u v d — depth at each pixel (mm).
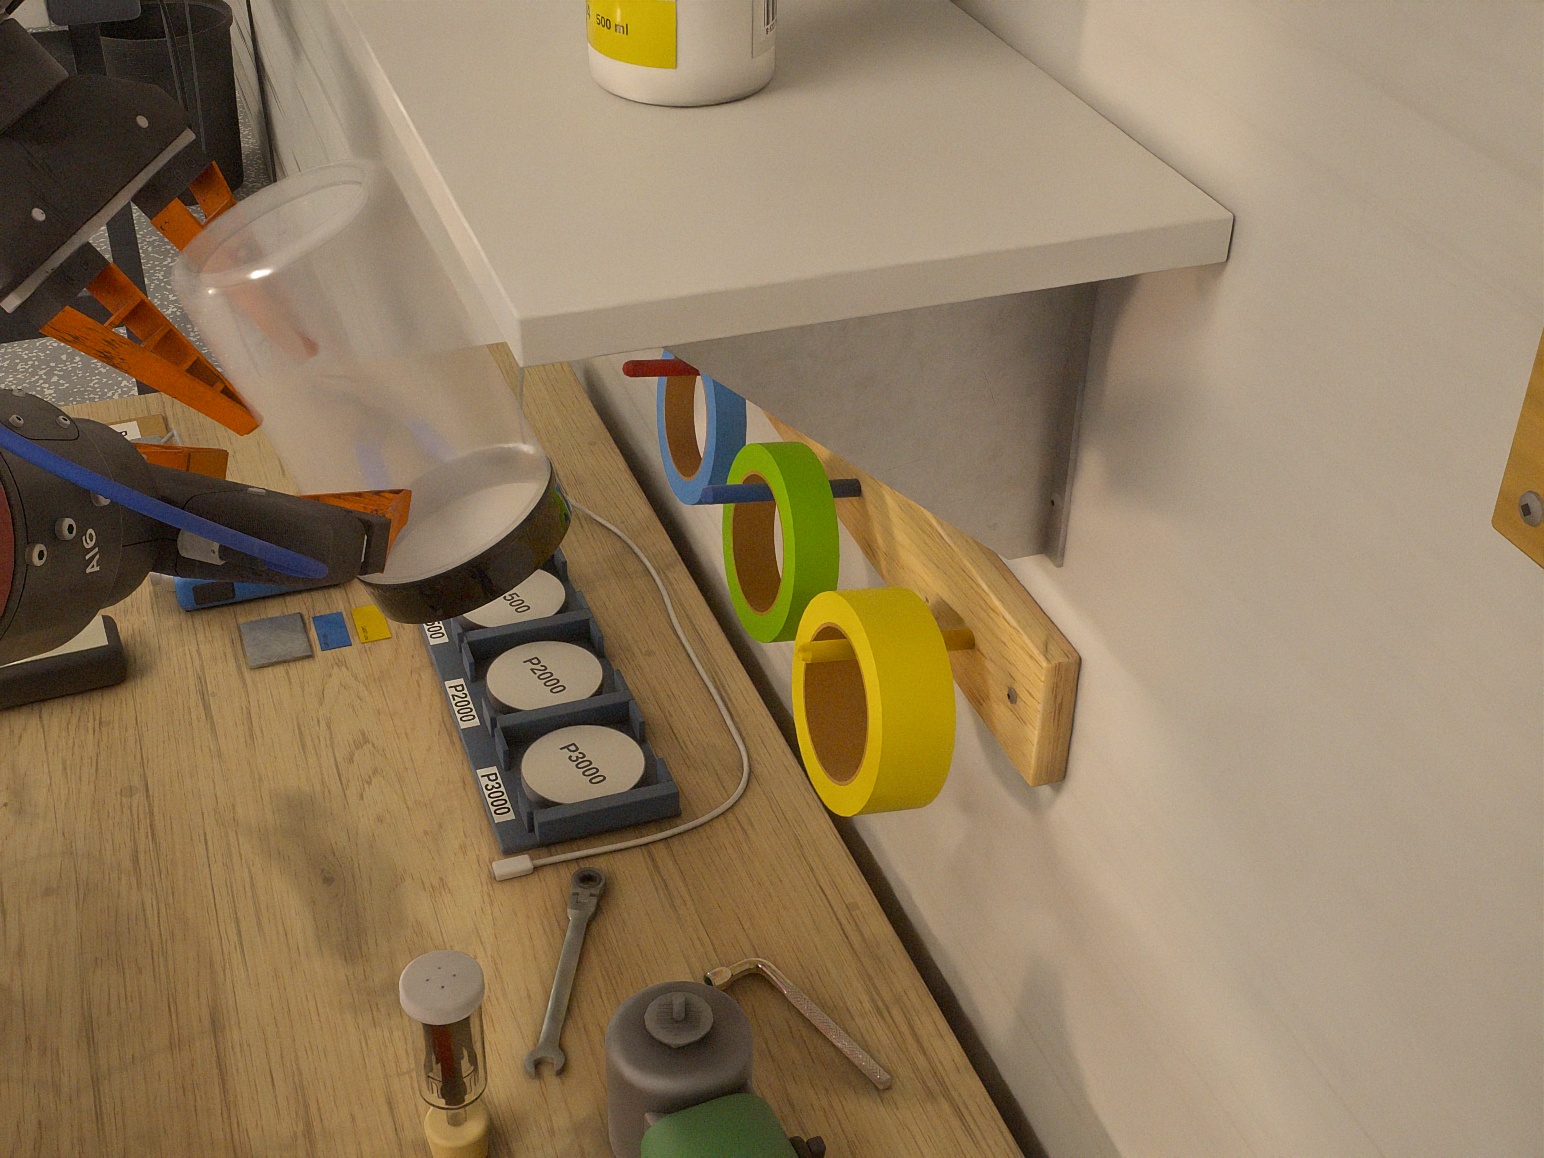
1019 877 949
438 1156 931
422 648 1284
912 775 867
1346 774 660
